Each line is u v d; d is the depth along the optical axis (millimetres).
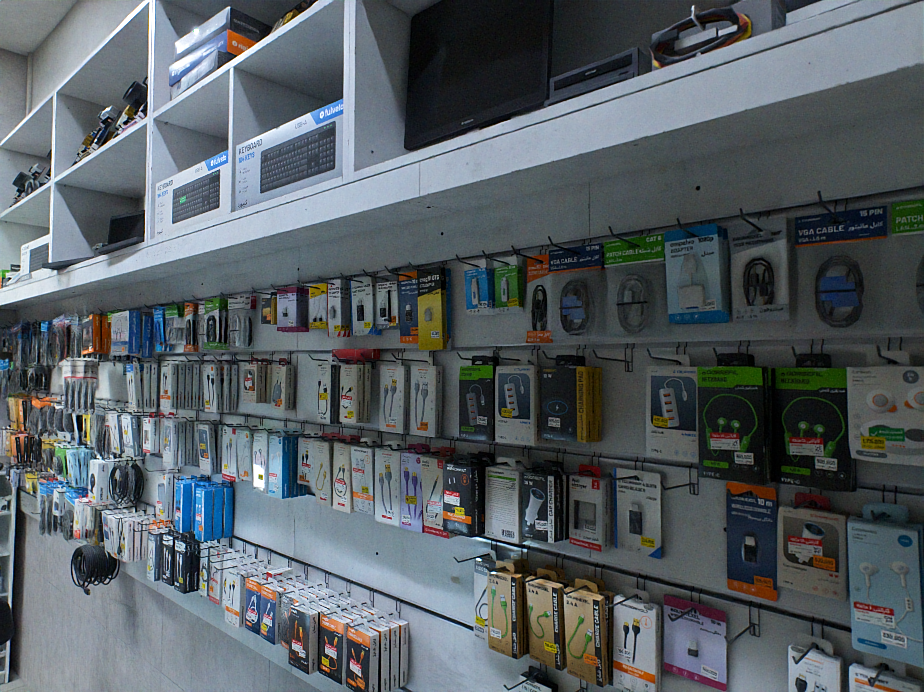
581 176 1142
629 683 1055
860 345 871
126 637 2687
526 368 1175
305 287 1807
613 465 1121
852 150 886
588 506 1118
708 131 923
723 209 1005
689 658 1009
